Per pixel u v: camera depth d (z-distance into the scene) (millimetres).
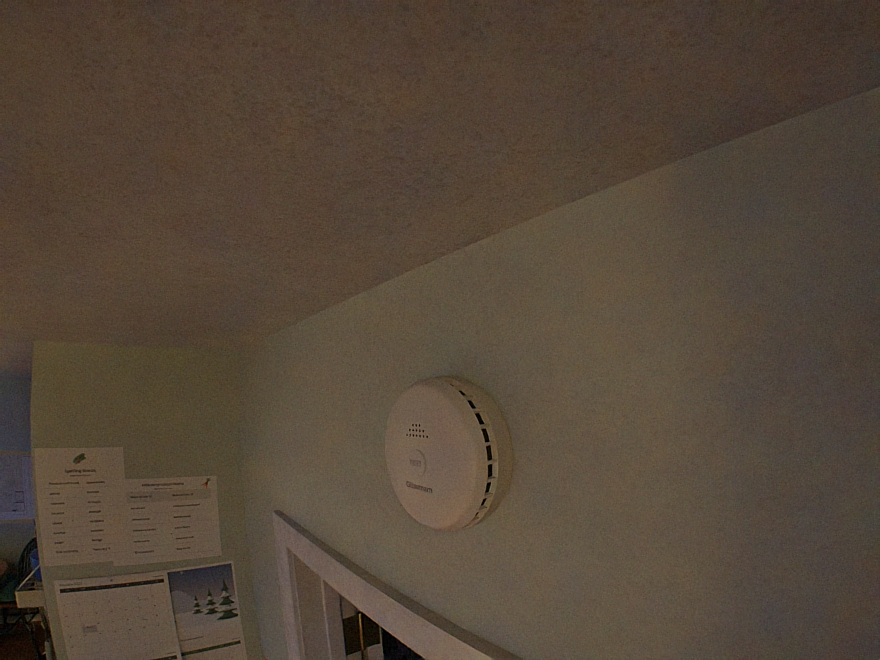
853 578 117
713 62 128
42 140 142
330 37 123
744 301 177
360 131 182
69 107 128
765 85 135
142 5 94
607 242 246
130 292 415
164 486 852
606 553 226
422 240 334
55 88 115
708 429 188
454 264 364
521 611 272
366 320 483
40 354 717
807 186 150
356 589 443
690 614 177
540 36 126
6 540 2533
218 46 119
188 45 115
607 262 246
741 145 177
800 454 148
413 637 349
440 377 338
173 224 259
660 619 190
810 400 147
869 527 117
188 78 131
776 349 163
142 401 858
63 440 722
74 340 737
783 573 143
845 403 134
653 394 216
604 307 246
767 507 157
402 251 358
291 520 661
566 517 254
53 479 689
